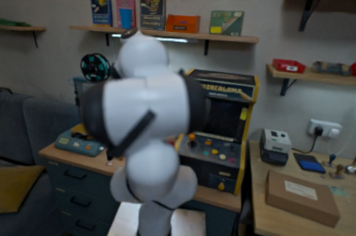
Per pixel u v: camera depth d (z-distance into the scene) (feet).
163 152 1.069
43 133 4.896
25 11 4.520
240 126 3.005
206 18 3.474
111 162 3.441
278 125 3.831
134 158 1.051
